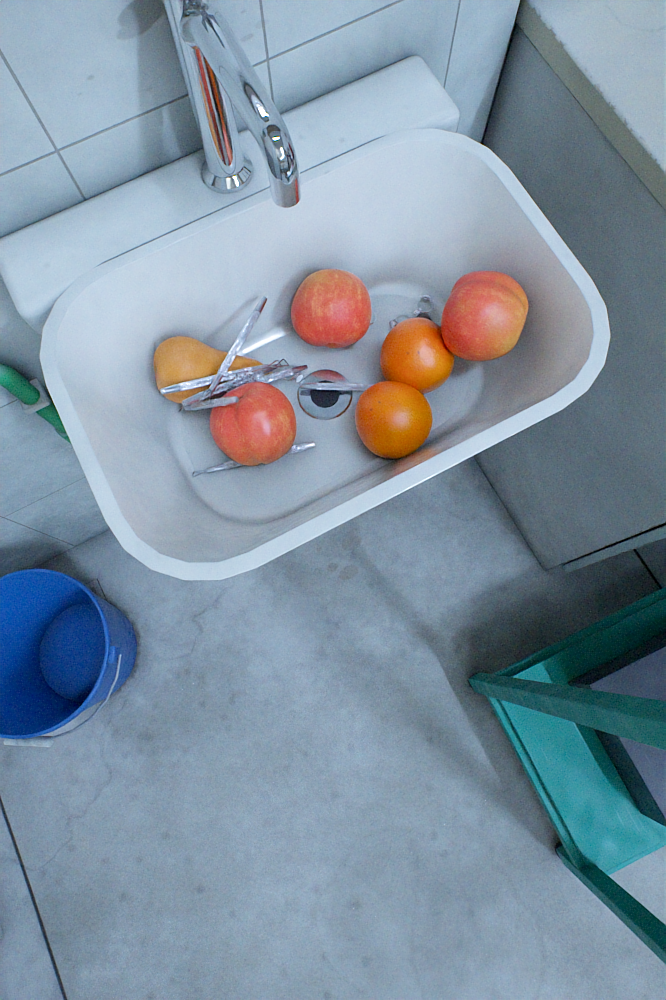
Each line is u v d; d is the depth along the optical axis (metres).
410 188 0.599
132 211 0.553
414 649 1.271
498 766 1.209
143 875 1.177
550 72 0.625
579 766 1.068
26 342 0.696
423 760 1.216
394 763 1.216
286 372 0.638
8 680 1.160
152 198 0.556
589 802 1.054
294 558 1.325
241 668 1.270
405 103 0.575
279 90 0.561
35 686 1.222
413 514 1.343
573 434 0.924
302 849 1.181
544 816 1.185
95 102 0.490
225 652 1.279
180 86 0.512
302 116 0.574
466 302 0.537
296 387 0.654
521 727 1.087
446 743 1.223
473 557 1.316
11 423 0.822
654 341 0.670
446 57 0.622
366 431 0.580
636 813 1.048
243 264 0.591
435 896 1.155
